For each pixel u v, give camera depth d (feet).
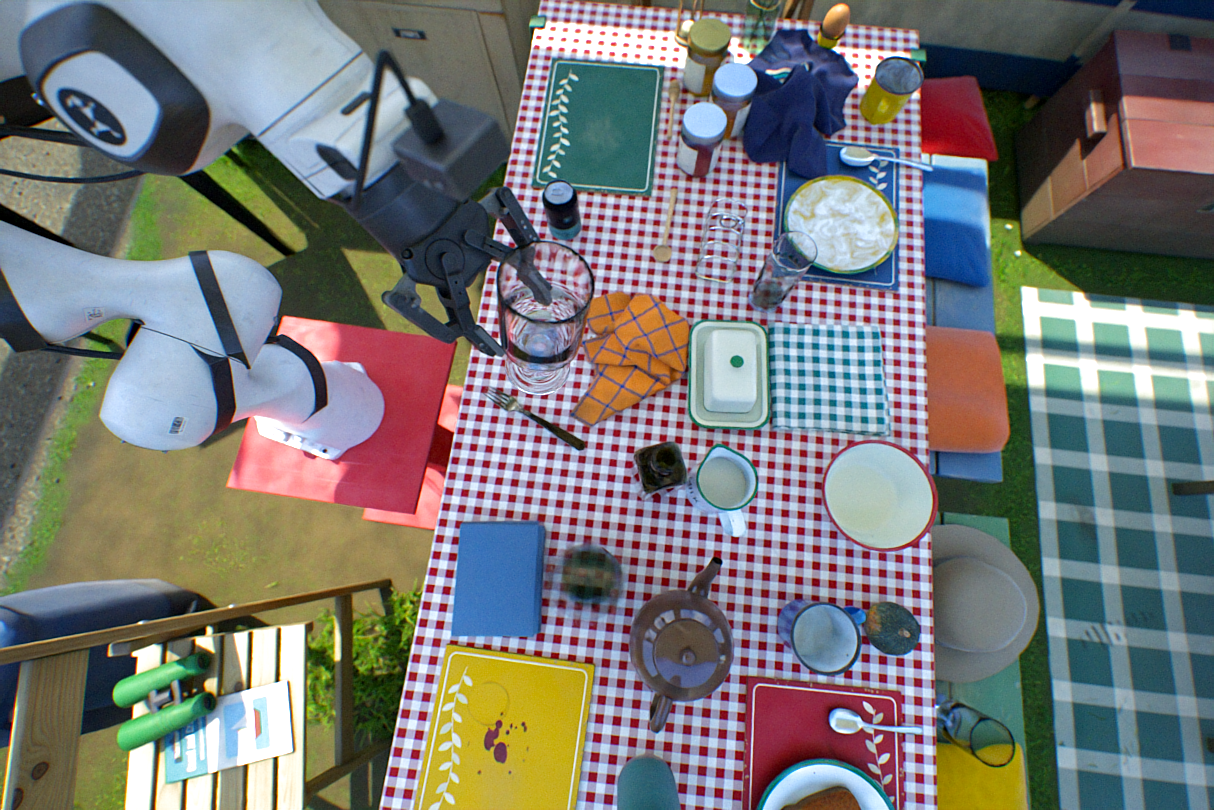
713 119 2.762
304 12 0.935
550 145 3.111
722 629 2.186
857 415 2.710
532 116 3.181
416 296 1.305
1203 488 4.755
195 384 1.875
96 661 3.645
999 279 5.580
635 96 3.197
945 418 3.469
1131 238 5.337
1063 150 5.155
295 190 5.849
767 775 2.310
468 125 0.840
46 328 1.690
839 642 2.363
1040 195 5.396
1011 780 3.048
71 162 5.939
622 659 2.440
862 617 2.273
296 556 4.889
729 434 2.701
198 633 4.726
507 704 2.380
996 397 3.533
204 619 3.257
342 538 4.929
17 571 4.857
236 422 5.202
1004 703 3.256
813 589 2.516
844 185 2.991
